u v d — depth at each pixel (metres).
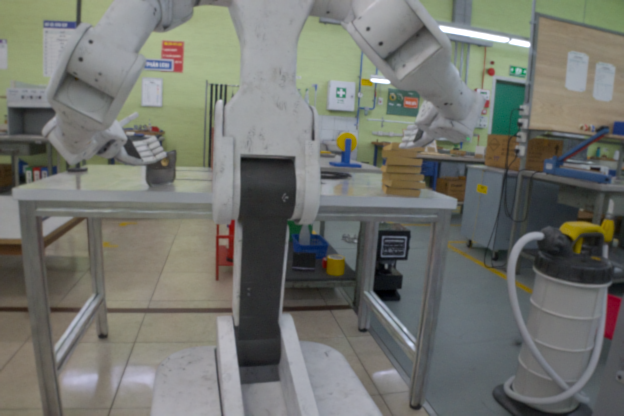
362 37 0.716
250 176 0.890
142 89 6.092
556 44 3.045
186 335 2.017
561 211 3.633
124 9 0.692
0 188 4.749
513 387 1.603
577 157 7.297
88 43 0.647
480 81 7.251
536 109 3.111
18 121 4.365
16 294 2.264
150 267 2.925
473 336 2.185
